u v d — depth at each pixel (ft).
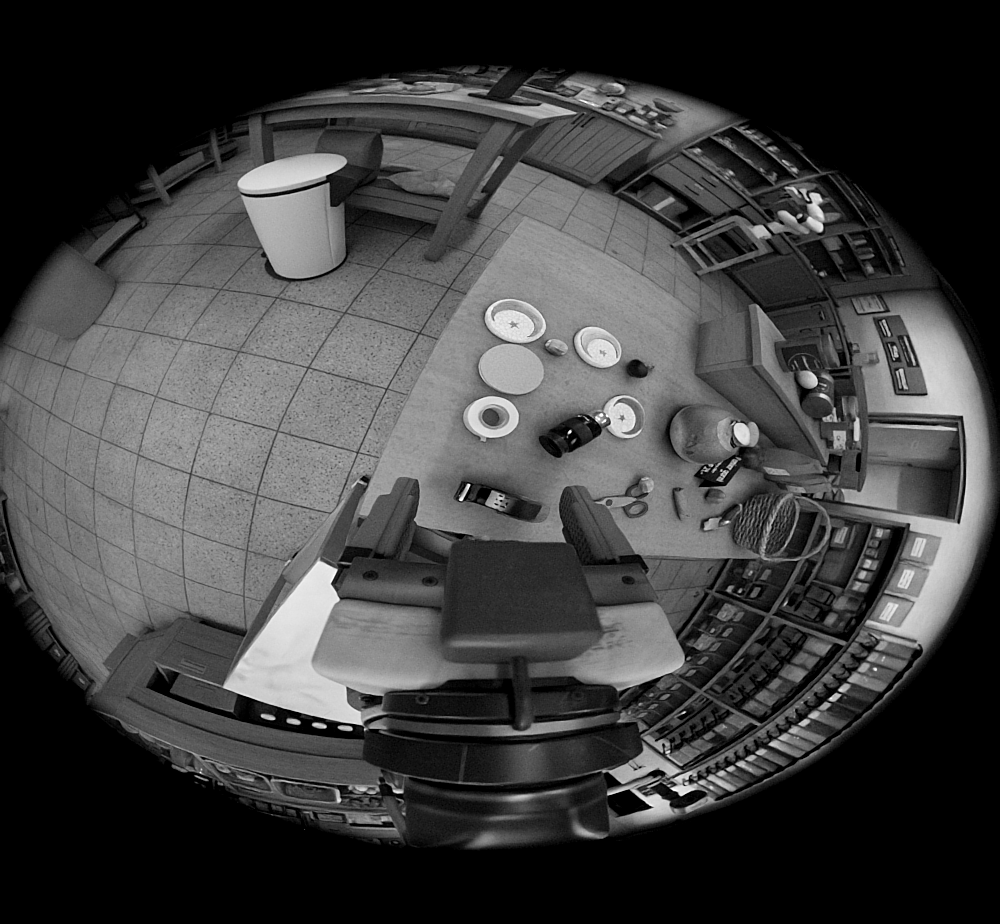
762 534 1.535
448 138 2.320
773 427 1.681
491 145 0.906
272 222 1.338
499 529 1.139
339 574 0.288
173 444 2.382
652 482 1.281
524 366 1.057
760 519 1.603
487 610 0.167
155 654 1.282
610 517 0.439
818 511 4.349
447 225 2.303
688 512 1.450
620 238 4.191
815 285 3.770
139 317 1.782
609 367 1.237
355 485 2.783
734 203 2.581
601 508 0.463
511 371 1.042
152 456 2.262
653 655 0.173
